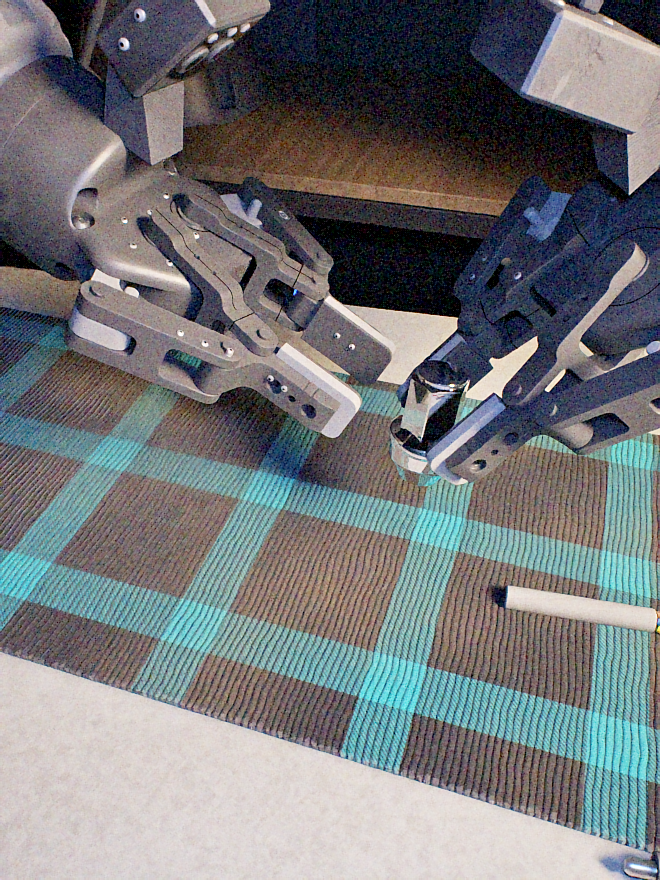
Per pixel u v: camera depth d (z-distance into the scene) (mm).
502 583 339
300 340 484
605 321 272
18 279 537
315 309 334
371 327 334
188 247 298
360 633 319
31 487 380
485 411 293
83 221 291
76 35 879
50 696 299
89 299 264
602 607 321
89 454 399
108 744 285
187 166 808
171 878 251
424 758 279
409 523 365
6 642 314
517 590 327
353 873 253
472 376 331
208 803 269
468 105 951
